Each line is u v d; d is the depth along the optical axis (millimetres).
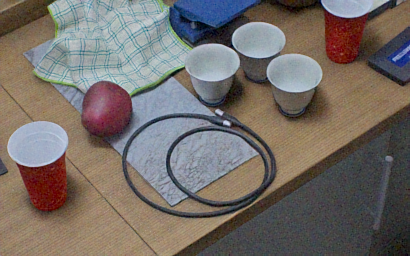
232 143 1388
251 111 1437
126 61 1497
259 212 1340
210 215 1296
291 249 1519
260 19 1583
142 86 1454
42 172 1240
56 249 1265
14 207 1316
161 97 1456
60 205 1312
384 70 1475
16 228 1291
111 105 1359
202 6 1499
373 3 1437
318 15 1589
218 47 1435
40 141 1291
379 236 1733
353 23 1434
